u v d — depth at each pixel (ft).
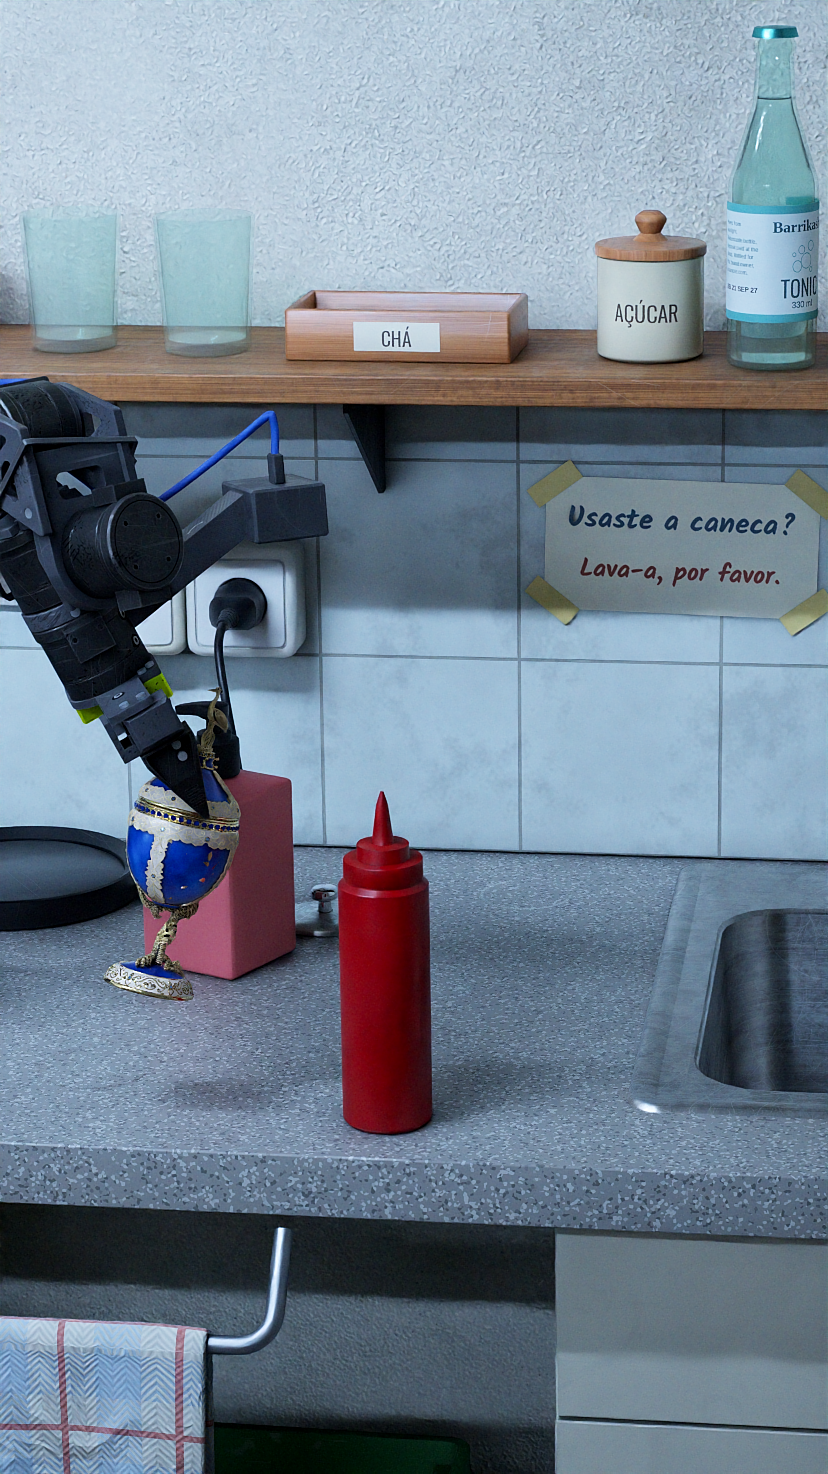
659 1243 6.994
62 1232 9.221
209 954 7.875
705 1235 6.975
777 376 7.710
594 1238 7.011
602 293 7.895
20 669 8.774
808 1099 7.128
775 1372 7.036
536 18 8.180
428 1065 7.012
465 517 8.505
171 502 8.599
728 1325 7.022
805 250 7.696
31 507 6.619
